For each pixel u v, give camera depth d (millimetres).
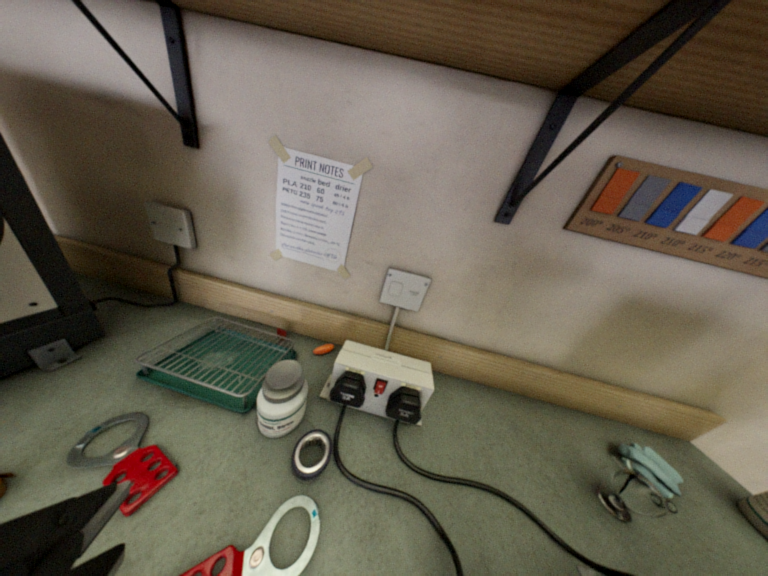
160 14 254
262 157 309
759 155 230
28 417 218
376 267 360
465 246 322
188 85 278
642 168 243
